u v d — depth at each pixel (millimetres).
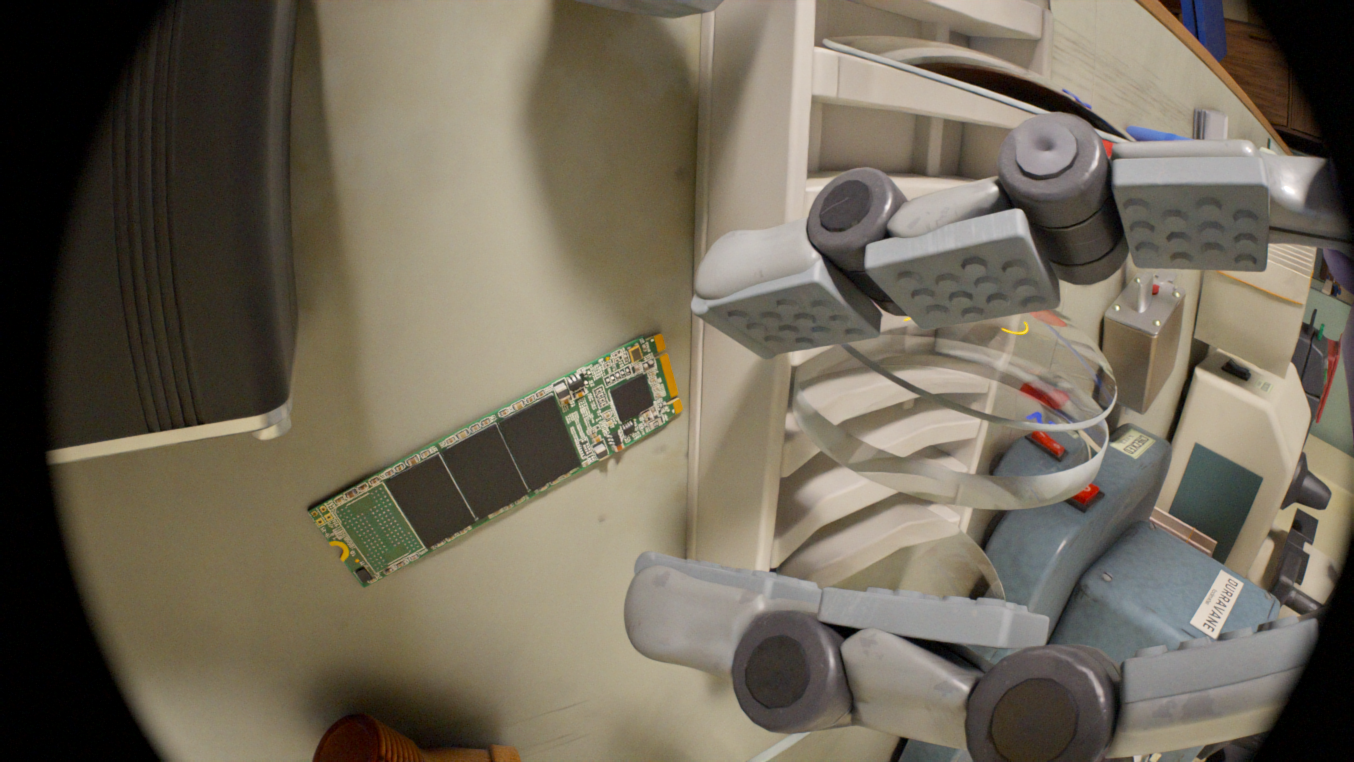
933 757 290
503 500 125
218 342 54
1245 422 360
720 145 114
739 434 128
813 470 158
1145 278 242
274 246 59
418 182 96
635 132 114
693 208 127
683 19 109
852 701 58
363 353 101
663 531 155
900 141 144
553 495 134
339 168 87
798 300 82
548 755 165
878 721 55
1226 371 393
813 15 90
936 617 51
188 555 91
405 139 92
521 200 107
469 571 129
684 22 109
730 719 209
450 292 106
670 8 82
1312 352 614
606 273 122
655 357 134
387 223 95
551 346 121
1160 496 435
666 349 136
